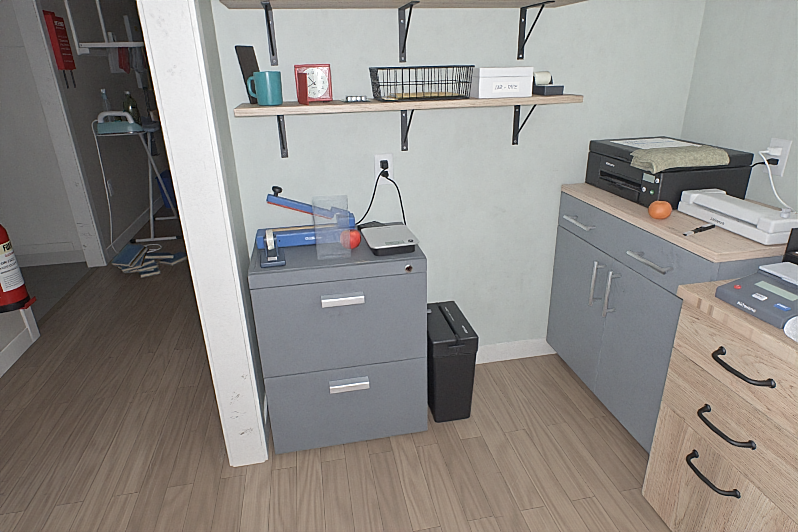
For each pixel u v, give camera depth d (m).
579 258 1.894
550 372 2.161
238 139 1.694
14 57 2.962
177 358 2.333
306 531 1.452
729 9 1.742
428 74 1.722
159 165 5.009
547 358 2.262
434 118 1.799
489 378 2.130
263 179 1.759
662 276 1.451
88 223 3.327
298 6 1.517
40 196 3.274
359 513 1.506
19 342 2.381
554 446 1.748
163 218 4.457
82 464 1.719
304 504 1.541
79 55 3.389
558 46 1.791
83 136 3.328
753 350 1.052
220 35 1.569
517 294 2.150
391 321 1.594
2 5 2.866
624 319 1.652
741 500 1.121
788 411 0.985
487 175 1.921
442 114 1.799
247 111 1.437
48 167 3.220
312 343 1.567
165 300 2.919
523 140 1.897
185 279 3.202
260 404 1.656
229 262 1.424
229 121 1.667
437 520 1.477
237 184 1.724
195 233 1.375
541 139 1.910
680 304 1.390
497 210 1.984
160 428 1.882
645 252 1.515
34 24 2.870
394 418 1.741
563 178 1.989
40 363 2.319
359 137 1.771
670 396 1.320
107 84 3.841
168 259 3.484
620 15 1.794
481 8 1.693
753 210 1.346
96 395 2.082
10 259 2.114
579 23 1.776
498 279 2.103
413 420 1.761
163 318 2.709
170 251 3.697
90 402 2.039
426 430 1.790
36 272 3.370
